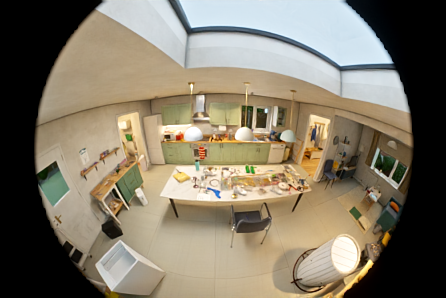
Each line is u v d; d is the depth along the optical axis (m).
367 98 0.407
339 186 2.459
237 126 4.138
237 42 0.681
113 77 0.460
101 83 0.438
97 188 1.253
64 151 0.531
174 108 3.524
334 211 1.689
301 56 0.691
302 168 3.785
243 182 2.062
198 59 0.740
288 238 1.491
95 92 0.537
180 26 0.451
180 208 2.277
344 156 2.368
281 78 0.941
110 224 1.062
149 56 0.396
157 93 2.178
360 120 1.205
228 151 3.882
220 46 0.697
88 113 1.081
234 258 1.277
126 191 1.919
